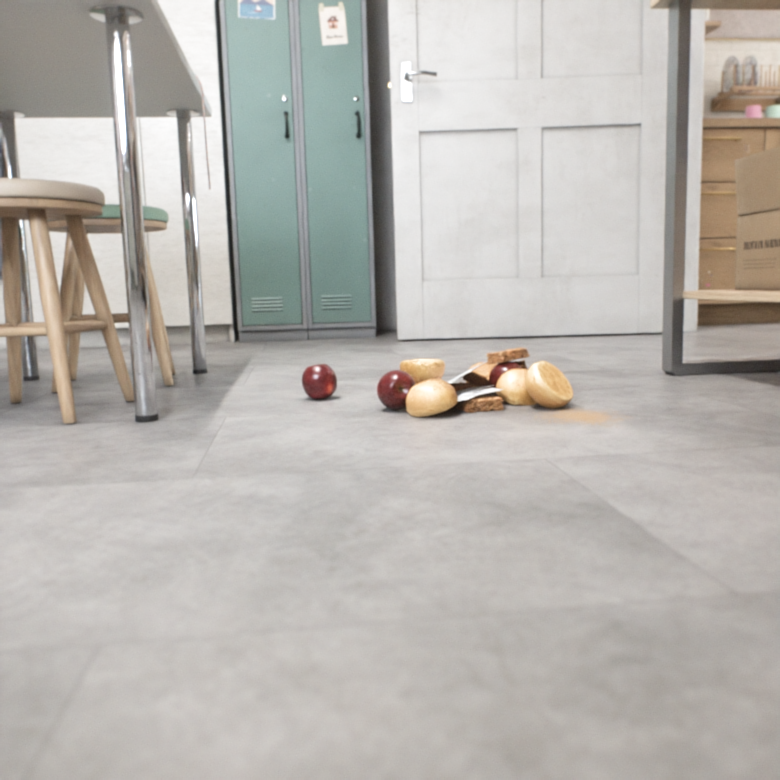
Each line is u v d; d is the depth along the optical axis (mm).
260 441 1213
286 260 3323
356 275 3365
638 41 2969
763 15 3921
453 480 943
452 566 660
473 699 450
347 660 501
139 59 1611
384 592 609
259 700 456
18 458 1141
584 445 1116
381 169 3808
